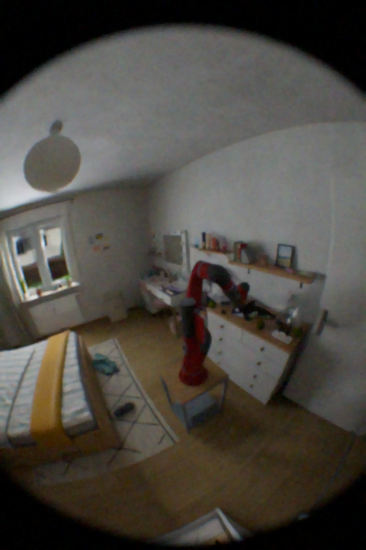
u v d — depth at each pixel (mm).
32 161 453
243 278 1685
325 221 849
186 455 880
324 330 894
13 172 701
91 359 2008
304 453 629
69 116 459
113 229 2804
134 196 2836
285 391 1268
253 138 1011
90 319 2958
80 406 848
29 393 811
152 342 2417
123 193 2694
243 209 1423
